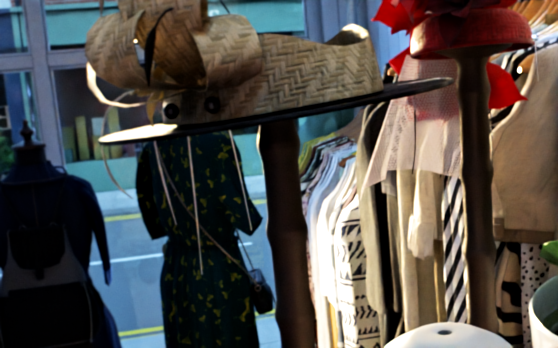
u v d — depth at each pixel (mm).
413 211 1202
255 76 460
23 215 2566
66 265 2525
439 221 1110
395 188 1243
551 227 932
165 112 479
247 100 460
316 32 3358
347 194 1765
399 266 1373
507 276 993
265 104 463
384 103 1386
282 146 531
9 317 2430
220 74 439
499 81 749
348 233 1684
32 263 2481
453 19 595
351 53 495
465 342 437
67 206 2628
